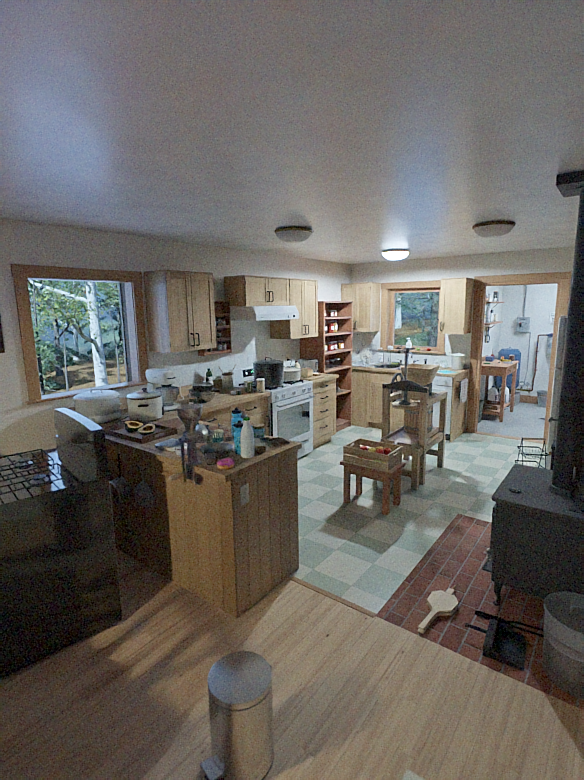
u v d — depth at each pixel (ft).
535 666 7.177
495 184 7.876
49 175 6.942
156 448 9.203
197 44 3.549
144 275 13.046
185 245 14.198
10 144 5.622
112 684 6.958
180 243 14.035
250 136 5.481
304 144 5.781
